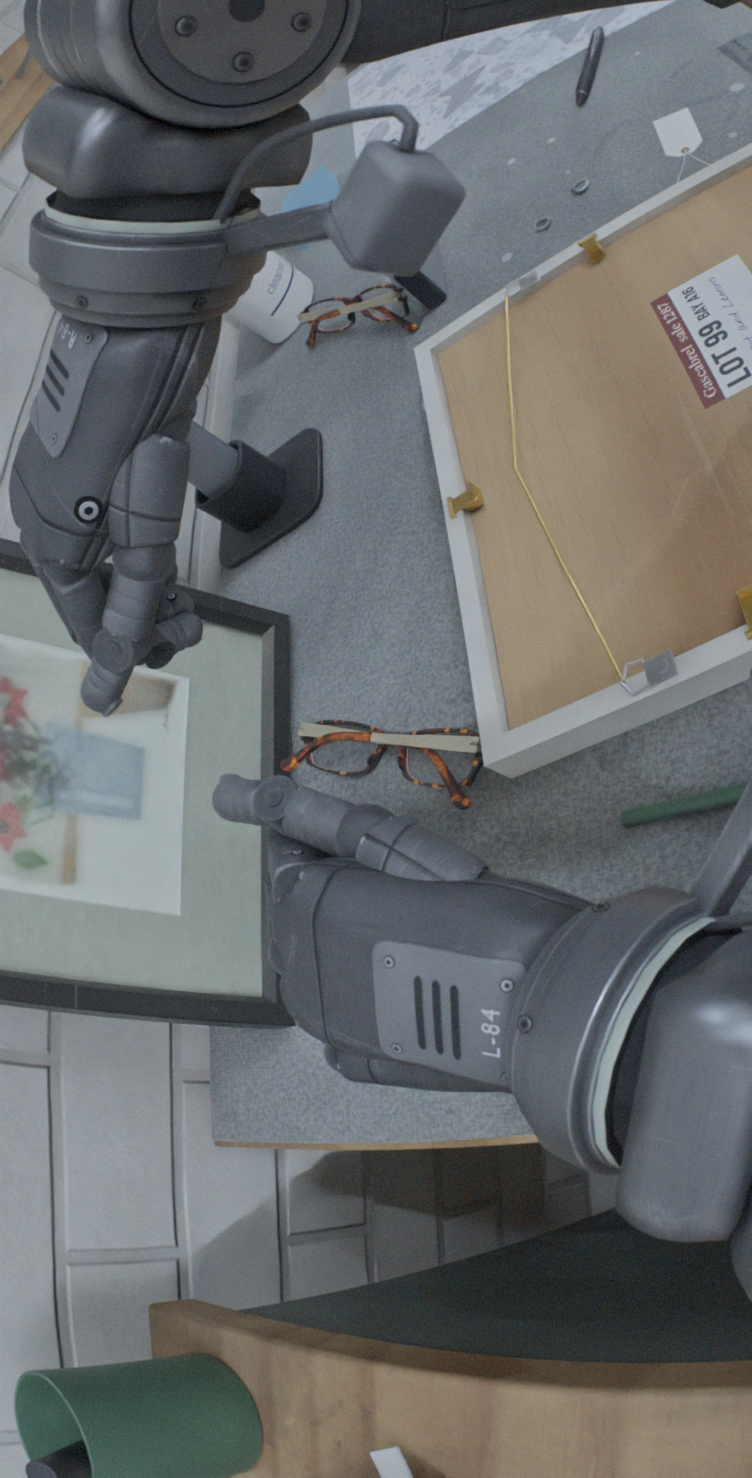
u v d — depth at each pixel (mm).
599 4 177
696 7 471
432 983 189
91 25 122
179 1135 479
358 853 221
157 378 206
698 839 328
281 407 669
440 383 503
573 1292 412
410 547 505
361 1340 322
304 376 661
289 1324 355
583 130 518
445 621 466
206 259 181
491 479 449
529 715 386
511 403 444
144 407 209
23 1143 402
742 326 358
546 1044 155
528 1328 346
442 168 142
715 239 383
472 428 473
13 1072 416
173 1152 470
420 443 530
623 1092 146
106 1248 408
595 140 505
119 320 192
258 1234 488
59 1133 421
